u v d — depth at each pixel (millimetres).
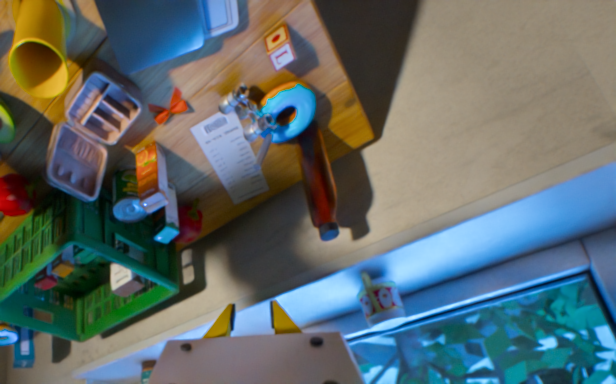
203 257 1017
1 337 1145
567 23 598
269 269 873
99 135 664
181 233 856
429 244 657
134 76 602
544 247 688
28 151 718
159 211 785
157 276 850
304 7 529
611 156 507
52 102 635
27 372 1535
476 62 673
